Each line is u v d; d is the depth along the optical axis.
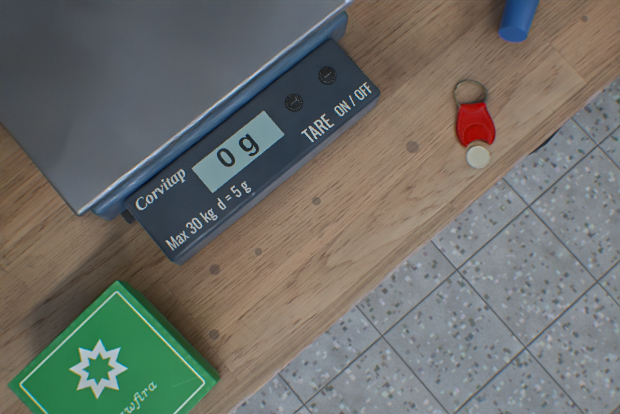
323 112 0.553
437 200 0.588
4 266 0.566
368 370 1.441
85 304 0.563
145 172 0.534
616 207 1.521
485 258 1.492
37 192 0.578
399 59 0.610
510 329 1.468
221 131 0.547
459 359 1.451
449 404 1.434
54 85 0.527
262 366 0.558
